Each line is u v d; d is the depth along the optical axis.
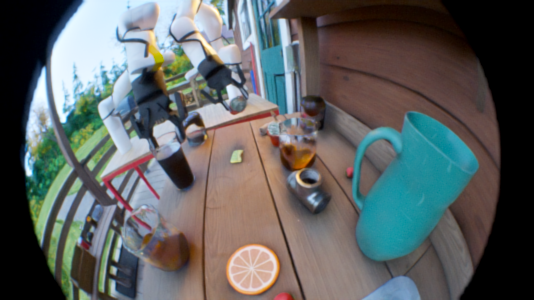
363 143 0.135
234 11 2.746
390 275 0.121
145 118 0.236
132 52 0.153
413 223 0.084
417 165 0.077
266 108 0.681
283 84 1.017
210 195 0.306
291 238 0.215
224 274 0.178
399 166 0.105
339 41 0.327
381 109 0.281
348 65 0.337
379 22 0.160
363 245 0.159
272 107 0.683
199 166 0.391
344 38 0.301
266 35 1.047
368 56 0.251
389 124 0.267
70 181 0.467
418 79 0.142
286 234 0.222
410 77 0.160
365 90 0.318
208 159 0.411
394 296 0.104
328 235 0.207
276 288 0.156
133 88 0.190
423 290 0.062
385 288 0.107
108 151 1.085
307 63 0.427
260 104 0.742
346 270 0.155
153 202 1.419
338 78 0.416
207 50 0.322
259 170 0.349
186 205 0.290
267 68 1.310
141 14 0.119
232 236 0.229
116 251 0.862
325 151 0.371
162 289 0.146
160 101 0.235
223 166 0.377
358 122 0.335
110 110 0.460
